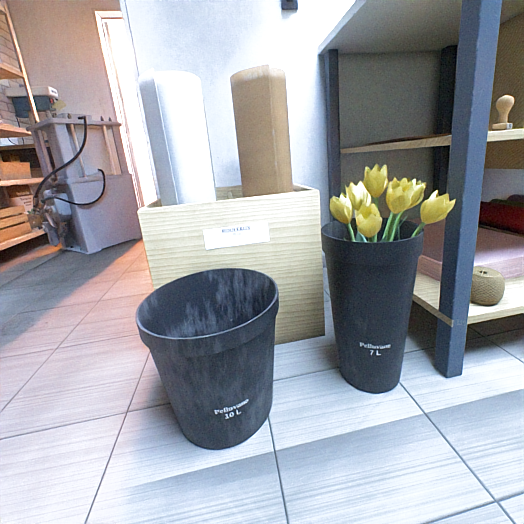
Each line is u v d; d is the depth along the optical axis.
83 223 1.779
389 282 0.498
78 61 2.832
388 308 0.516
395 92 1.133
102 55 2.855
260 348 0.473
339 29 0.850
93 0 2.737
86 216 1.791
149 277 1.335
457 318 0.572
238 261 0.691
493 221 1.082
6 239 1.791
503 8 0.804
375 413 0.544
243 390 0.471
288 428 0.530
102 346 0.834
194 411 0.468
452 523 0.377
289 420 0.546
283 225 0.690
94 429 0.565
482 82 0.461
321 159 1.145
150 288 1.211
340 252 0.512
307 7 1.004
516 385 0.577
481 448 0.465
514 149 0.914
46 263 1.707
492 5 0.434
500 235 0.876
